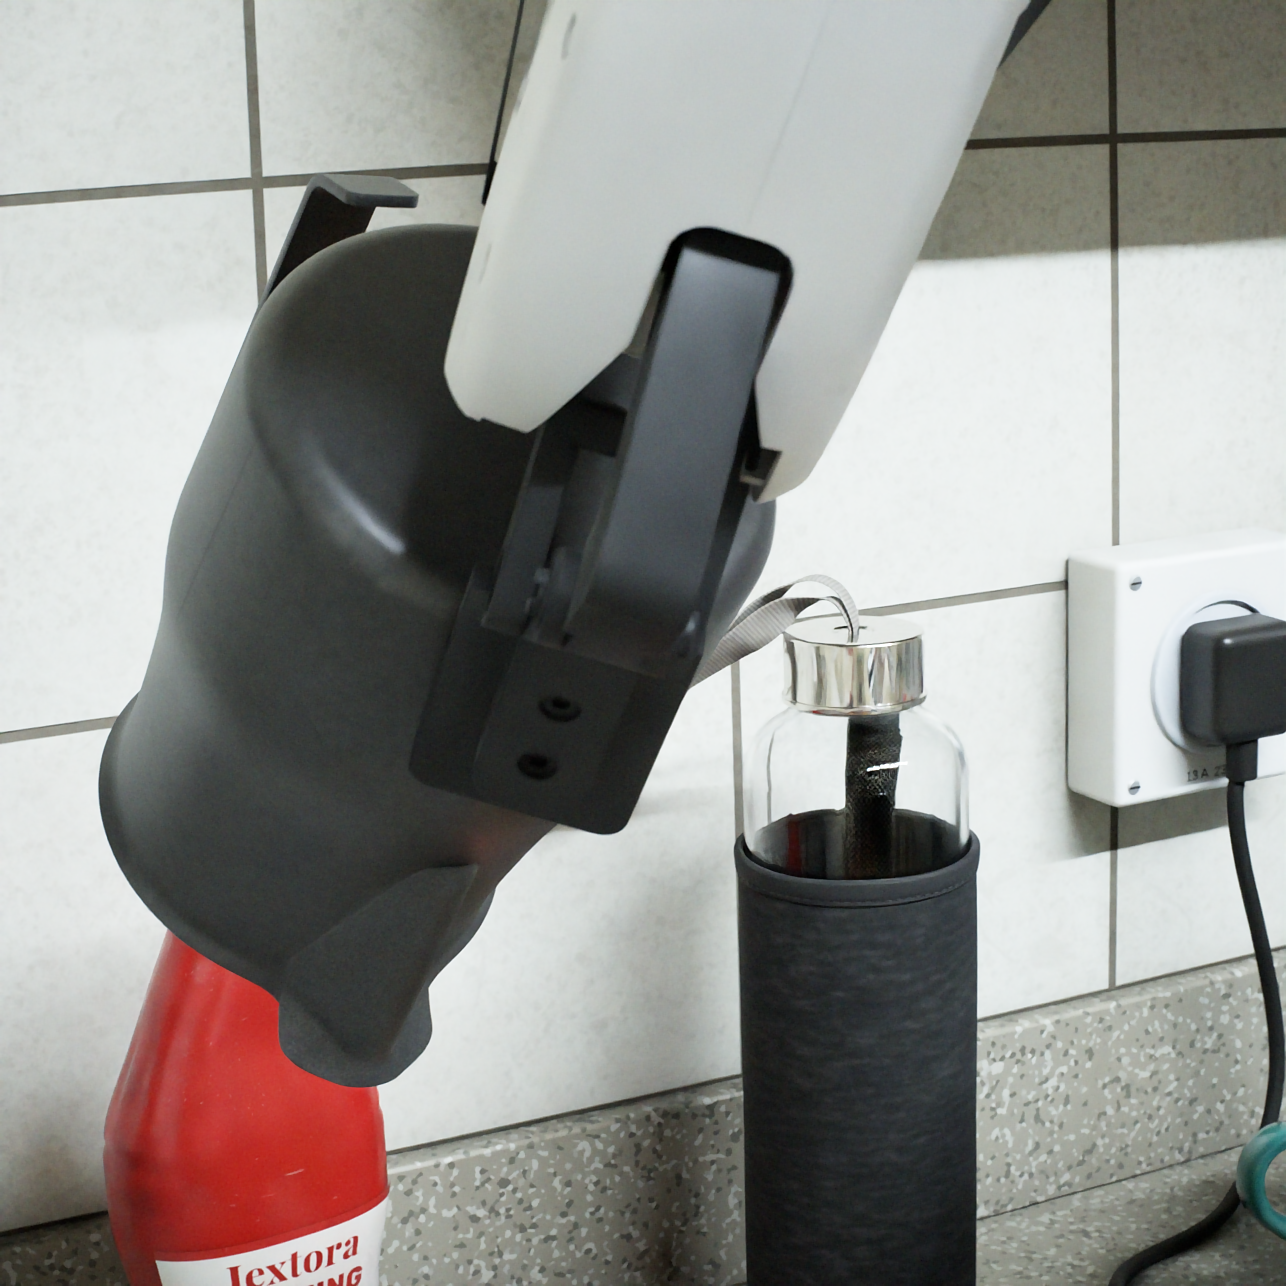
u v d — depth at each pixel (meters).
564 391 0.330
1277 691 0.903
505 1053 0.853
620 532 0.305
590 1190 0.865
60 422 0.752
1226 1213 0.926
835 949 0.754
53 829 0.772
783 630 0.771
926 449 0.887
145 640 0.775
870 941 0.753
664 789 0.863
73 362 0.751
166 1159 0.690
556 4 0.324
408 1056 0.461
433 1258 0.843
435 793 0.399
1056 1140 0.951
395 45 0.779
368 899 0.432
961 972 0.770
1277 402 0.953
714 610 0.391
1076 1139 0.956
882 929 0.752
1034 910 0.941
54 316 0.746
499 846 0.422
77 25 0.734
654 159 0.306
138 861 0.452
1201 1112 0.981
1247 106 0.925
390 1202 0.832
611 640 0.320
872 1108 0.763
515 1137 0.853
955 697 0.909
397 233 0.411
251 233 0.769
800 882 0.753
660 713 0.370
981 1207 0.941
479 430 0.391
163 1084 0.693
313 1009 0.451
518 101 0.362
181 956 0.698
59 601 0.761
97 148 0.743
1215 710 0.896
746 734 0.874
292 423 0.378
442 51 0.786
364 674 0.383
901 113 0.301
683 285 0.313
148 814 0.445
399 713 0.386
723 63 0.297
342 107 0.775
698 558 0.306
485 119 0.796
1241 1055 0.986
